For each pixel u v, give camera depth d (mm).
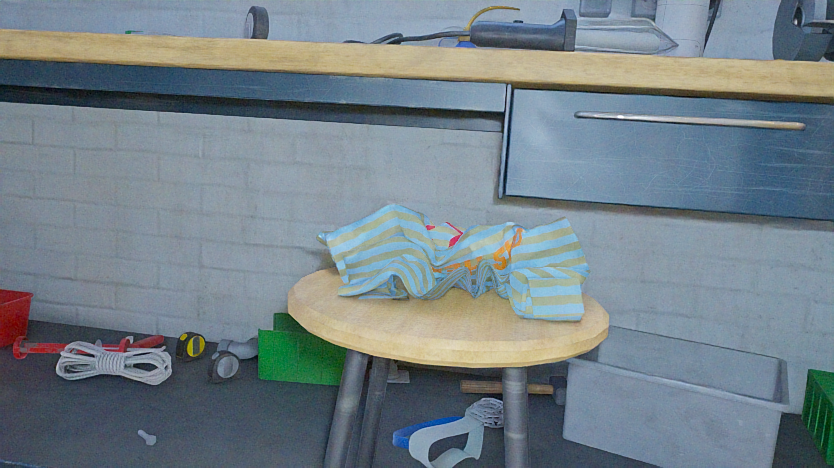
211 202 1758
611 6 1472
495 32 938
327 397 1449
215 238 1771
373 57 869
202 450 1181
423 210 1659
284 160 1706
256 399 1415
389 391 1505
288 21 1653
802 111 815
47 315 1898
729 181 841
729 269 1548
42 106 1808
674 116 809
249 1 1663
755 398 1125
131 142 1775
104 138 1788
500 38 941
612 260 1593
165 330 1837
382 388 781
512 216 1621
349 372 607
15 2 1778
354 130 1662
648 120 814
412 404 1441
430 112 1547
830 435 1270
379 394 782
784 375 1254
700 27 1166
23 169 1845
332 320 549
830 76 776
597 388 1269
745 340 1564
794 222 1509
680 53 1169
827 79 777
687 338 1587
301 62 887
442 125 1546
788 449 1336
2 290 1729
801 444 1363
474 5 1567
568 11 940
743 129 829
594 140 863
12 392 1372
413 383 1563
